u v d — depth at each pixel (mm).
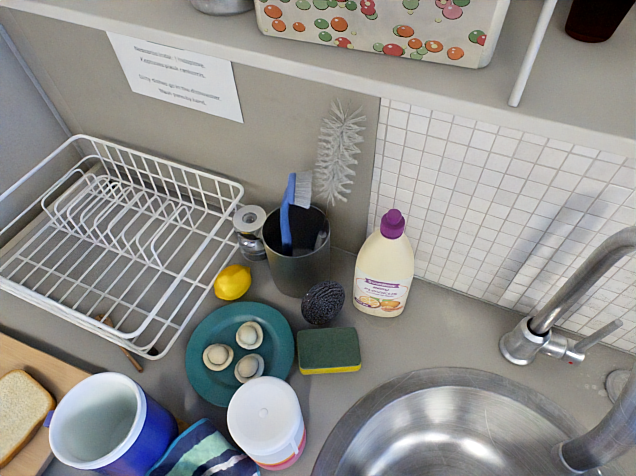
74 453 456
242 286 673
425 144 503
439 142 491
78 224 780
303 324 670
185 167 721
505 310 677
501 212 531
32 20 640
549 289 603
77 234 769
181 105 641
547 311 525
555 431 572
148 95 654
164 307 695
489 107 249
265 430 439
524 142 445
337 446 559
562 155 437
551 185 470
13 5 365
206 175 709
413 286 708
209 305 695
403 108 477
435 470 681
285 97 538
